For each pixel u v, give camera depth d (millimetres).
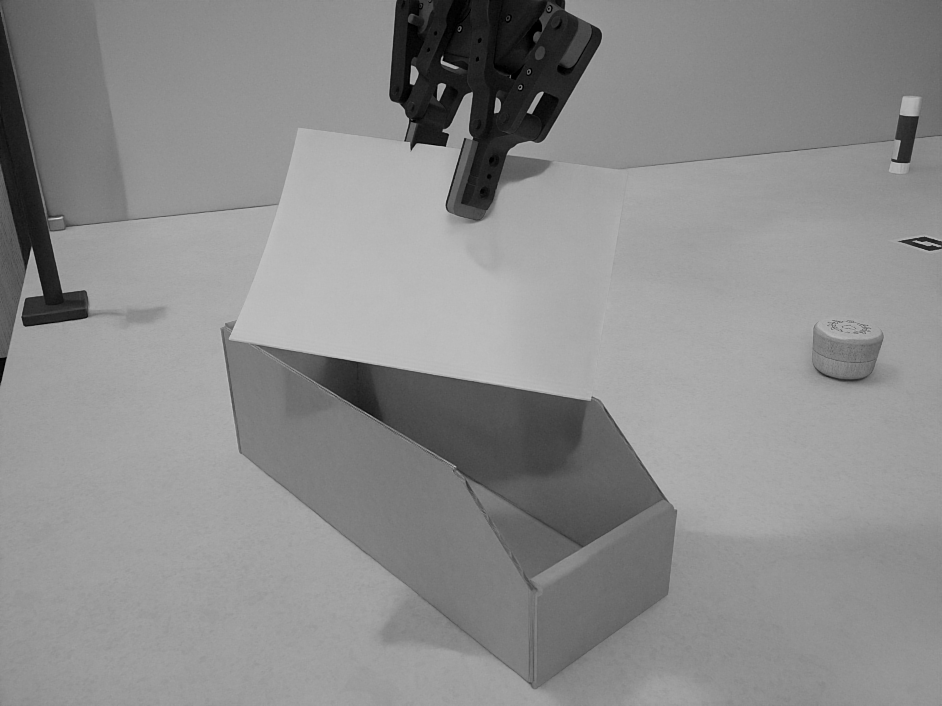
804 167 1503
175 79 1190
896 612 458
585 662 427
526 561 497
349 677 420
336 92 1279
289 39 1227
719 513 544
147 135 1203
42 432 654
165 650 439
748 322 840
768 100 1579
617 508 480
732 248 1067
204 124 1226
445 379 576
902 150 1429
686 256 1039
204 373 749
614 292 925
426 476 429
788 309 871
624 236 1122
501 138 413
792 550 508
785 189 1352
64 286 969
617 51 1428
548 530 525
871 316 850
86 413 682
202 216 1249
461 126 1373
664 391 704
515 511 544
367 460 472
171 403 696
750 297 905
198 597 477
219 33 1189
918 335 804
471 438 569
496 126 412
